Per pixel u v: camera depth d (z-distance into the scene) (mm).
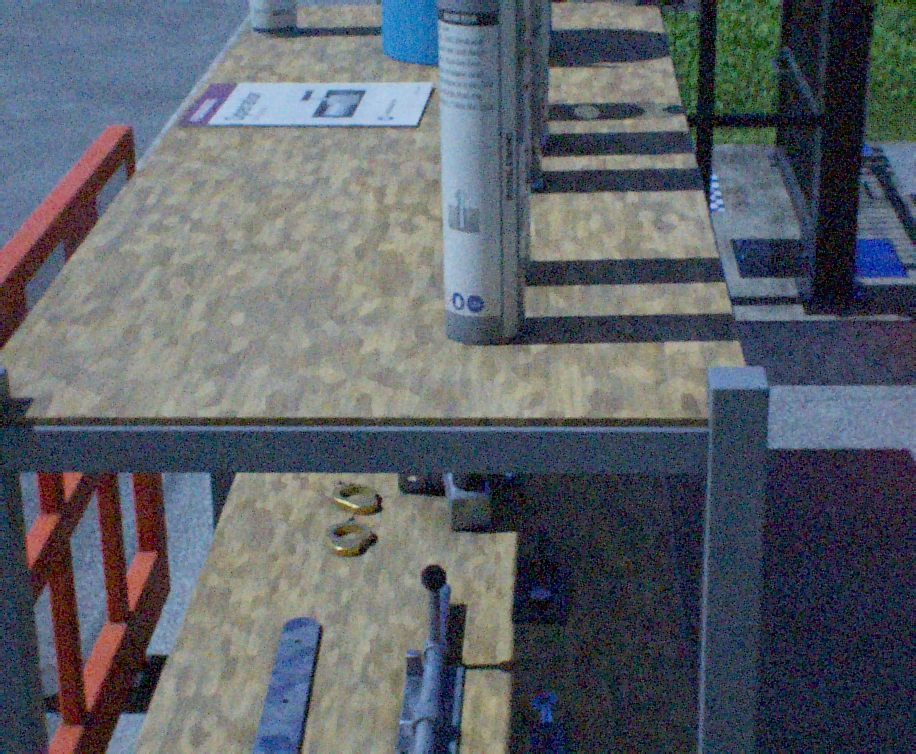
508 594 1774
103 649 3217
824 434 4527
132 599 3377
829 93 4697
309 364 1146
